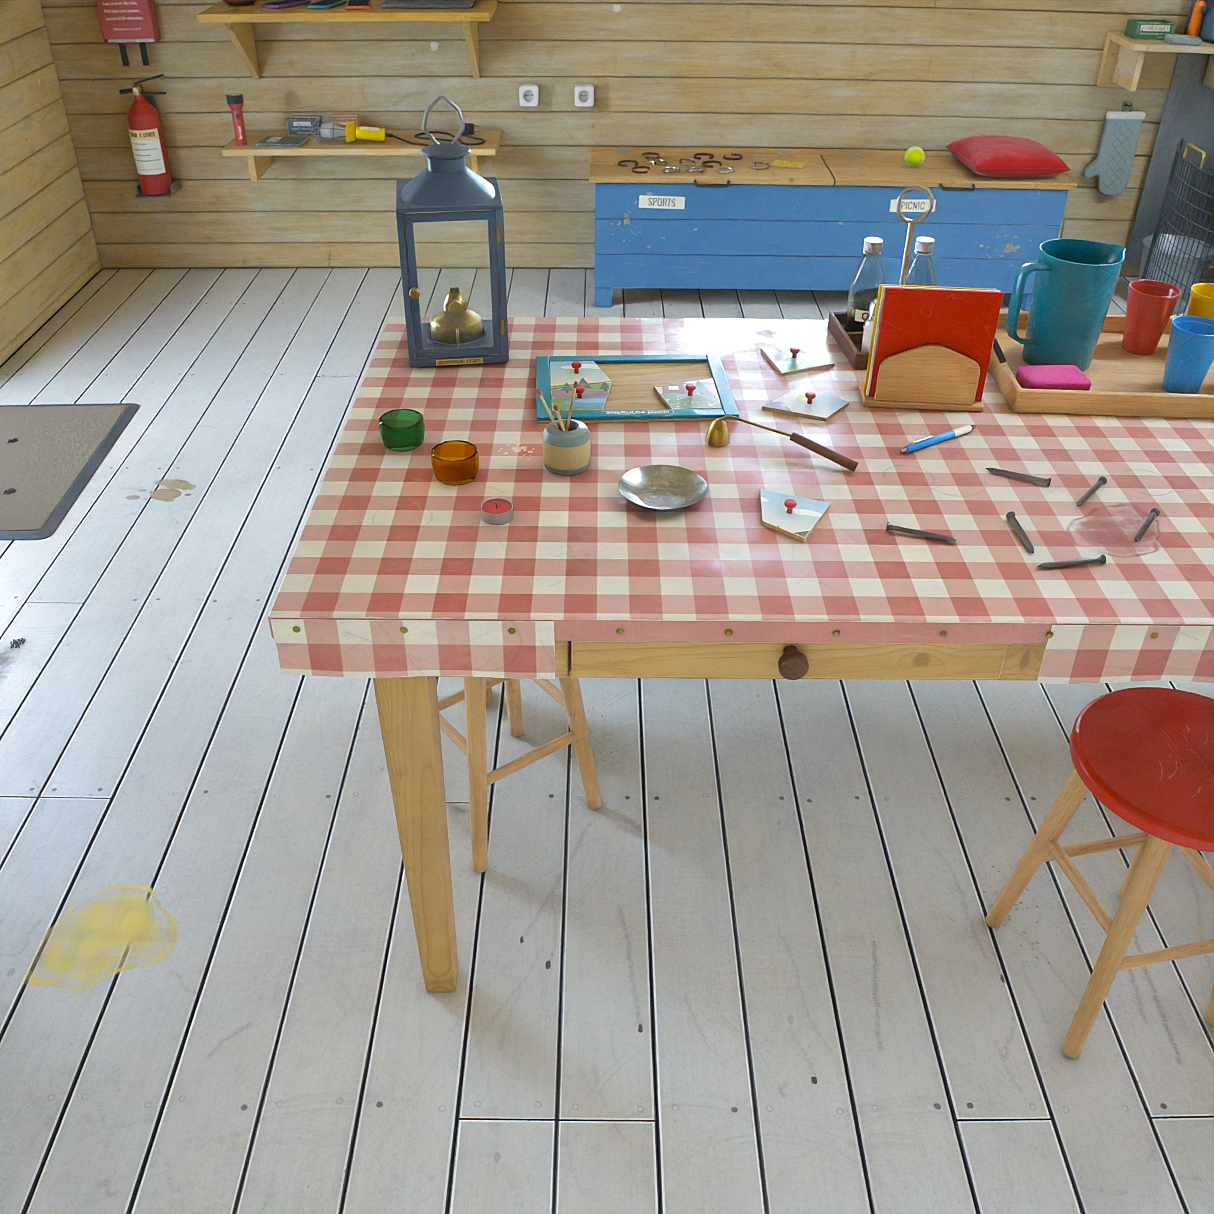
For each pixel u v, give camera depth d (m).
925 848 1.946
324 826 1.980
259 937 1.787
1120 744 1.495
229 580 2.592
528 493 1.422
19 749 2.131
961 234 3.800
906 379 1.599
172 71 3.876
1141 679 1.253
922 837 1.966
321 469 3.021
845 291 4.109
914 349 1.574
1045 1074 1.598
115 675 2.312
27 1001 1.684
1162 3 3.728
